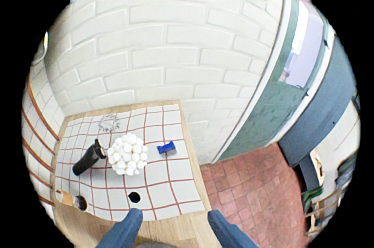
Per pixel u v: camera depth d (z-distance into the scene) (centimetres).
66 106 28.7
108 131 31.7
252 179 112.7
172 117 39.0
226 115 63.0
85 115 34.1
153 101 44.6
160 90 41.4
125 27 20.2
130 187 22.6
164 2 17.4
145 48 27.9
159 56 31.1
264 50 34.4
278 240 44.3
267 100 61.5
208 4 19.8
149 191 23.0
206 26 26.2
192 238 16.1
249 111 62.7
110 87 33.3
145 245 11.4
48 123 17.2
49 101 17.4
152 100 43.9
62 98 24.9
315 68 44.3
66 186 14.3
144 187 23.4
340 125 42.7
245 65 39.9
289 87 56.3
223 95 50.7
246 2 18.0
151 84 38.2
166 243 14.3
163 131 35.0
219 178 112.8
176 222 18.8
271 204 88.0
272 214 78.0
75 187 16.1
